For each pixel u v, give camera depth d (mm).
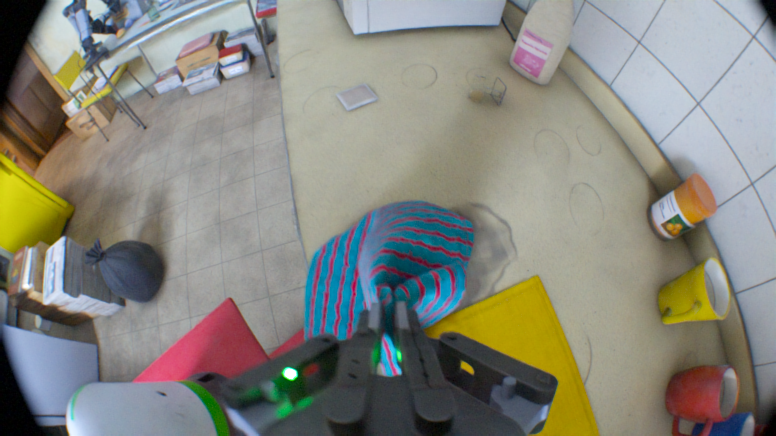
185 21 1526
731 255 242
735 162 213
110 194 1277
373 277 179
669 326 266
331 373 113
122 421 120
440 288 190
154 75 1763
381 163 349
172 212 1256
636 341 259
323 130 370
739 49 144
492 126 392
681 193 271
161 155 1429
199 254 1169
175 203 1281
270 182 1368
